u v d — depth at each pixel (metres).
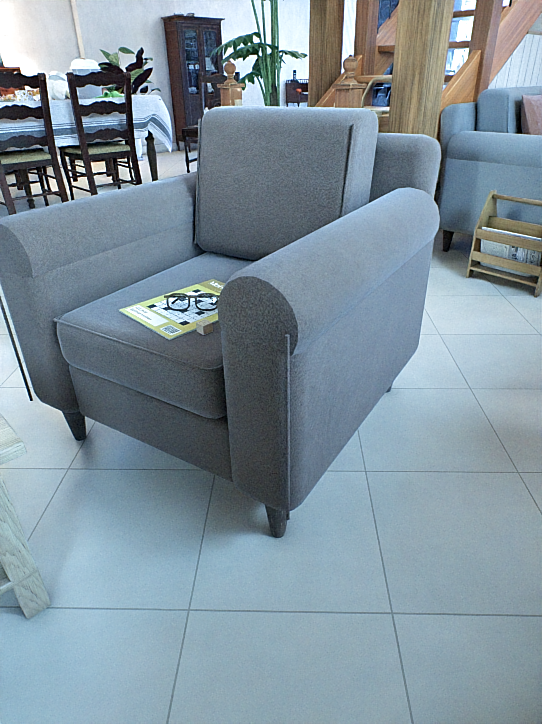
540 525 1.149
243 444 0.958
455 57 10.289
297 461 0.935
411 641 0.919
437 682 0.857
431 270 2.640
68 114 3.543
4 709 0.829
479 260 2.451
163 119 4.017
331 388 0.976
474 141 2.516
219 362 0.961
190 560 1.079
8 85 3.080
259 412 0.894
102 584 1.031
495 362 1.796
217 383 0.954
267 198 1.344
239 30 7.072
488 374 1.726
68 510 1.209
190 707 0.828
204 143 1.404
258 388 0.868
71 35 5.655
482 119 2.611
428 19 2.119
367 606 0.980
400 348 1.361
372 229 1.035
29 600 0.949
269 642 0.921
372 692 0.844
